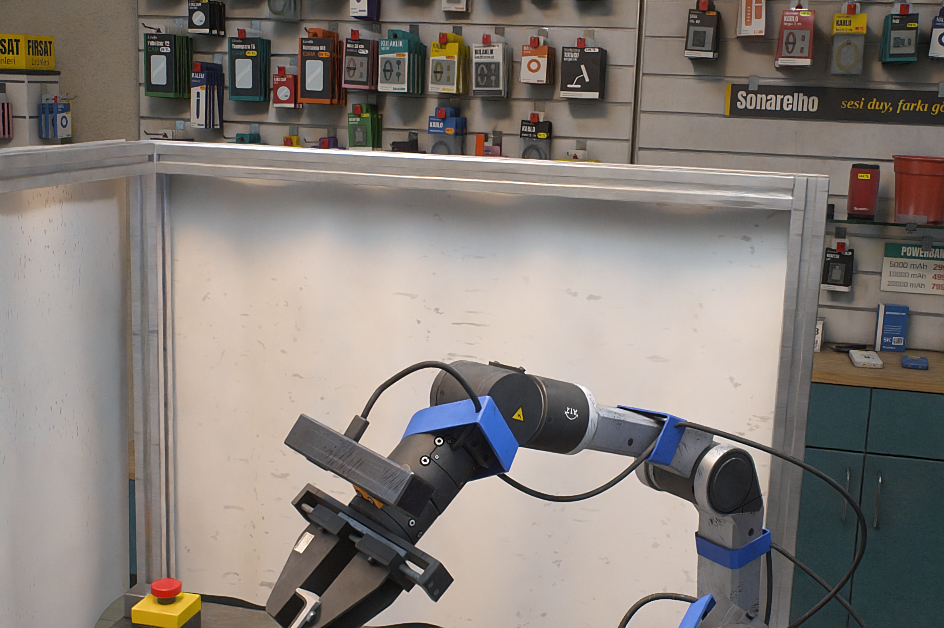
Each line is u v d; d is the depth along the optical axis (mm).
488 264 1606
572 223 1556
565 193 1493
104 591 1728
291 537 1739
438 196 1597
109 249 1659
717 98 3289
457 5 3362
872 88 3188
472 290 1619
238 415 1742
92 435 1645
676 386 1574
